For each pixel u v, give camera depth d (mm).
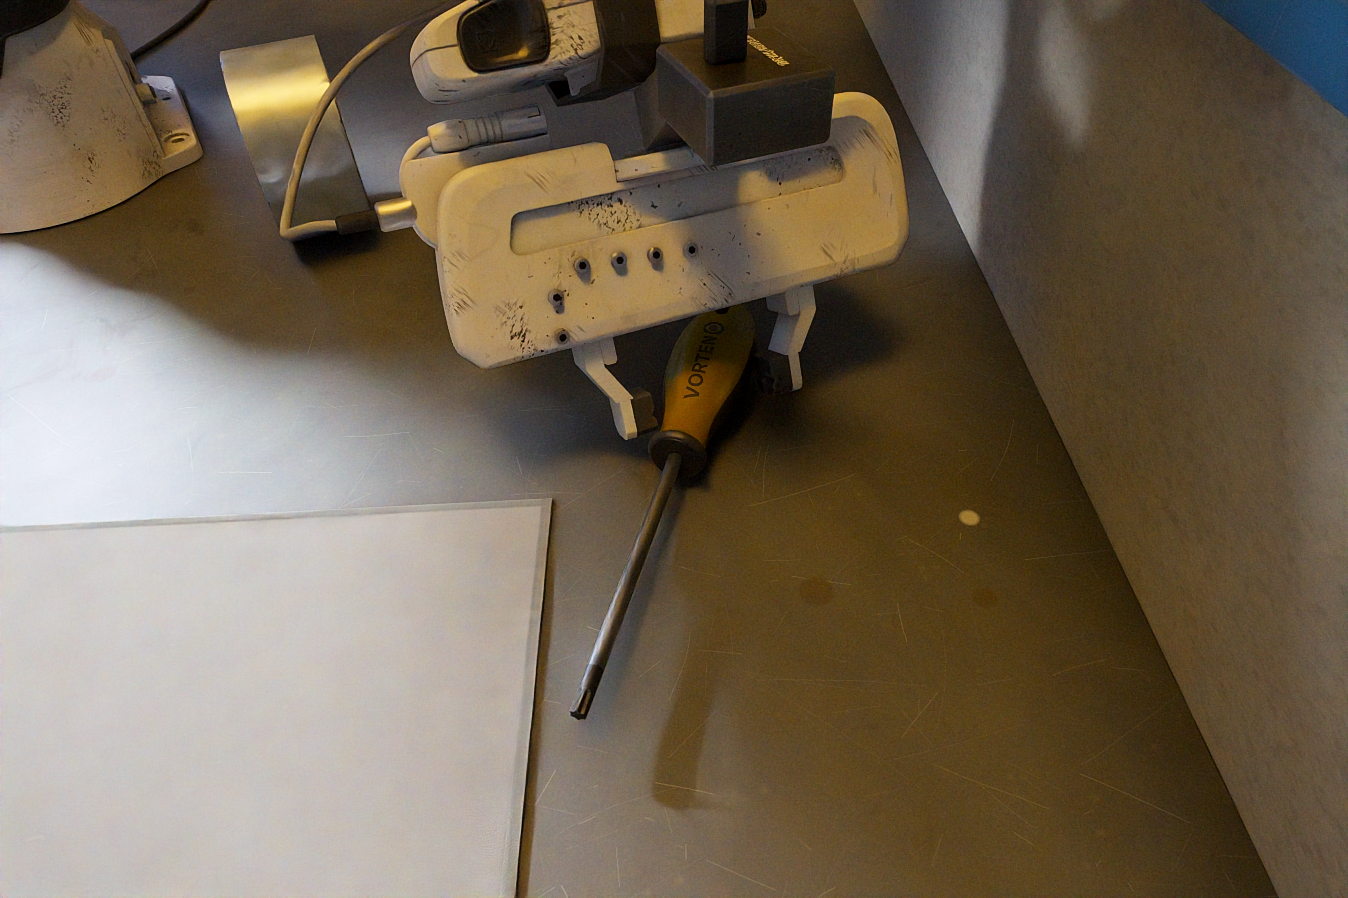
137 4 857
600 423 410
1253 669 264
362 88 692
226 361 455
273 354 457
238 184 589
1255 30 217
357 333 467
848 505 368
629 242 344
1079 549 347
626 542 359
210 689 316
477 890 264
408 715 306
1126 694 303
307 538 364
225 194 580
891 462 385
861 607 332
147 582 352
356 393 432
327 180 479
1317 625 236
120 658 327
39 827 283
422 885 266
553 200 330
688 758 293
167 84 691
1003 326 448
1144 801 277
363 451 403
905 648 319
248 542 364
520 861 272
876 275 484
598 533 363
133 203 577
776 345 398
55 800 290
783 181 361
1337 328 224
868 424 402
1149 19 304
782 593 338
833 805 280
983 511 363
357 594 343
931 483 375
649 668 318
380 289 495
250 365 451
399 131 635
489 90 333
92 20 571
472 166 331
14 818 286
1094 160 349
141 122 580
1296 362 239
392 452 402
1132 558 333
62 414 430
